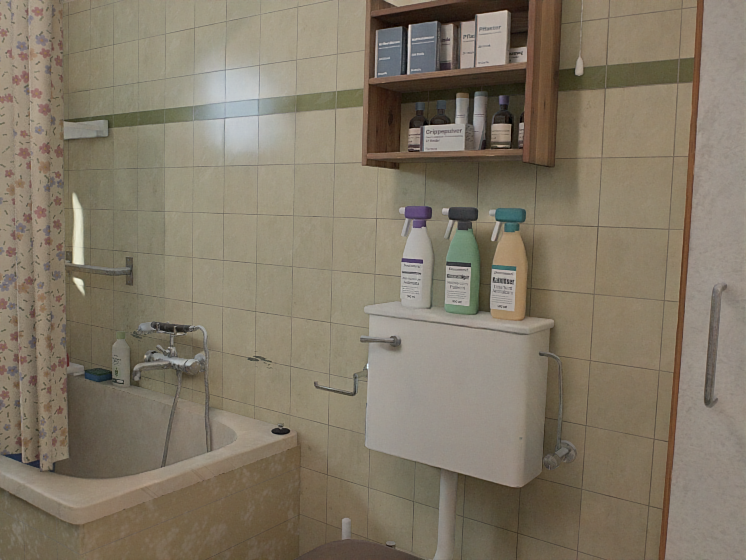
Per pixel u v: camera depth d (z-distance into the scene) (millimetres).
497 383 1559
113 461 2550
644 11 1464
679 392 882
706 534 872
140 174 2496
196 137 2309
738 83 821
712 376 823
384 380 1740
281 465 2049
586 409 1591
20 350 1589
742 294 833
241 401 2257
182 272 2391
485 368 1574
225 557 1894
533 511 1682
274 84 2092
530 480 1592
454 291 1653
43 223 1527
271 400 2177
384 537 1951
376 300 1919
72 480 1671
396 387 1720
